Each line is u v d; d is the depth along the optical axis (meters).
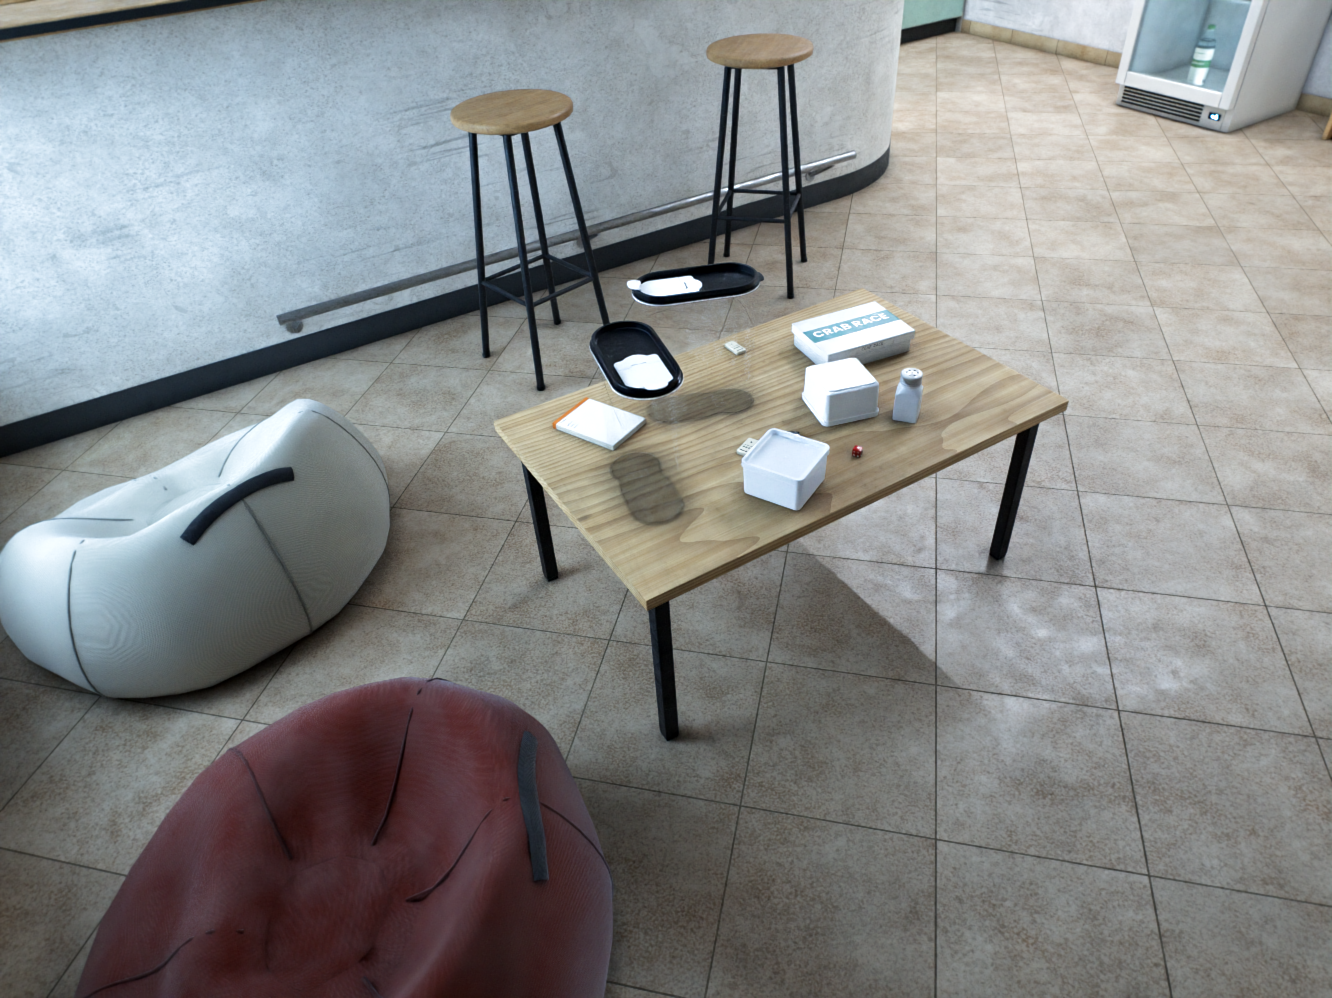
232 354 2.725
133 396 2.636
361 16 2.435
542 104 2.352
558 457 1.688
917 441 1.667
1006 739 1.652
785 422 1.736
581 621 1.936
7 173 2.211
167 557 1.667
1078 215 3.414
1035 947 1.367
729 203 3.144
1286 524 2.052
